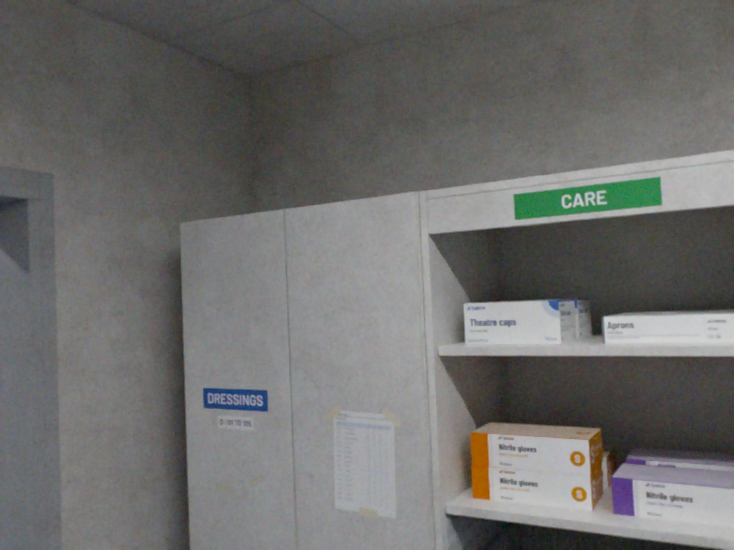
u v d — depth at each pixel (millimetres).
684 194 1131
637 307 1593
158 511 1782
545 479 1318
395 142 1939
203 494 1633
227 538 1592
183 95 1951
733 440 1489
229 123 2119
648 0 1603
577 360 1661
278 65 2115
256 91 2200
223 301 1610
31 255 1494
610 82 1643
